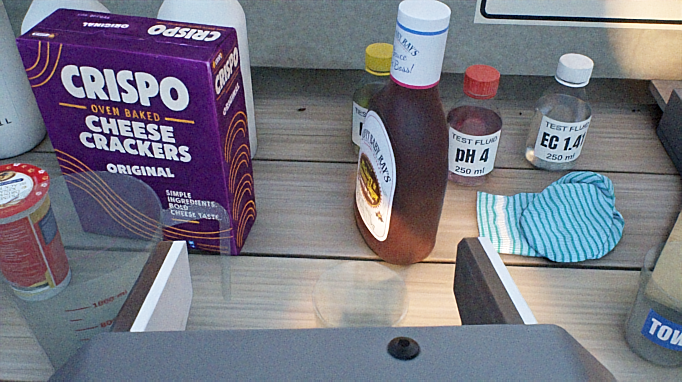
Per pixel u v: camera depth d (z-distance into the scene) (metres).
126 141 0.540
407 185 0.534
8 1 0.764
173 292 0.171
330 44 0.786
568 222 0.629
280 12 0.761
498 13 0.751
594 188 0.650
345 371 0.115
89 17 0.528
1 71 0.667
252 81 0.891
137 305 0.152
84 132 0.544
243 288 0.587
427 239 0.579
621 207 0.680
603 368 0.131
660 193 0.699
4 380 0.512
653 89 0.793
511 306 0.152
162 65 0.484
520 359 0.118
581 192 0.650
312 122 0.792
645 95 0.883
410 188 0.535
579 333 0.555
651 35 0.763
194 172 0.548
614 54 0.781
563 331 0.126
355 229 0.648
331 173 0.715
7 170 0.536
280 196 0.684
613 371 0.526
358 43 0.784
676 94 0.735
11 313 0.561
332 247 0.628
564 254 0.609
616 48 0.776
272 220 0.656
